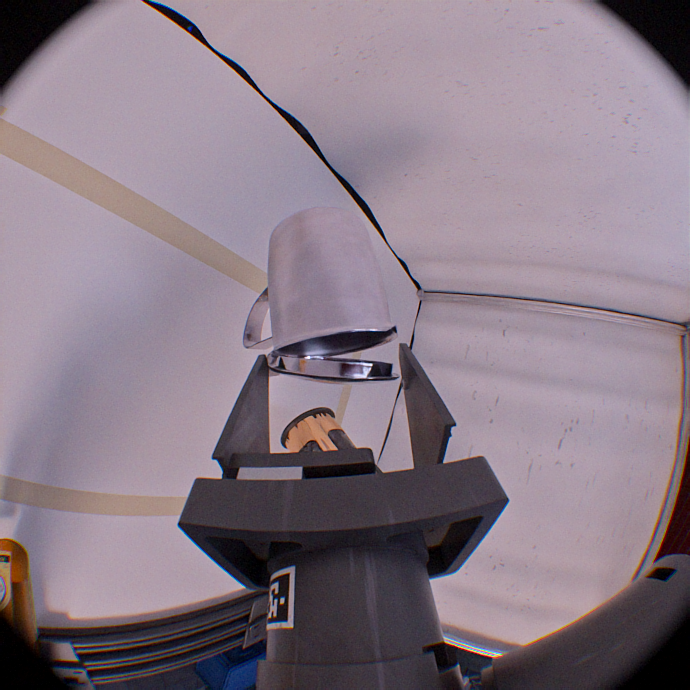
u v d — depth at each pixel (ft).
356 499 0.220
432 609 0.168
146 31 0.293
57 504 0.451
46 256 0.415
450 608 1.569
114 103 0.399
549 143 0.701
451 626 1.474
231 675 2.304
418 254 2.013
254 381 0.413
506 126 0.735
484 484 0.215
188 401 0.917
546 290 1.801
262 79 0.776
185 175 0.733
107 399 0.651
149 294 0.741
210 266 0.915
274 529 0.192
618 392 1.418
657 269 0.869
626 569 0.833
